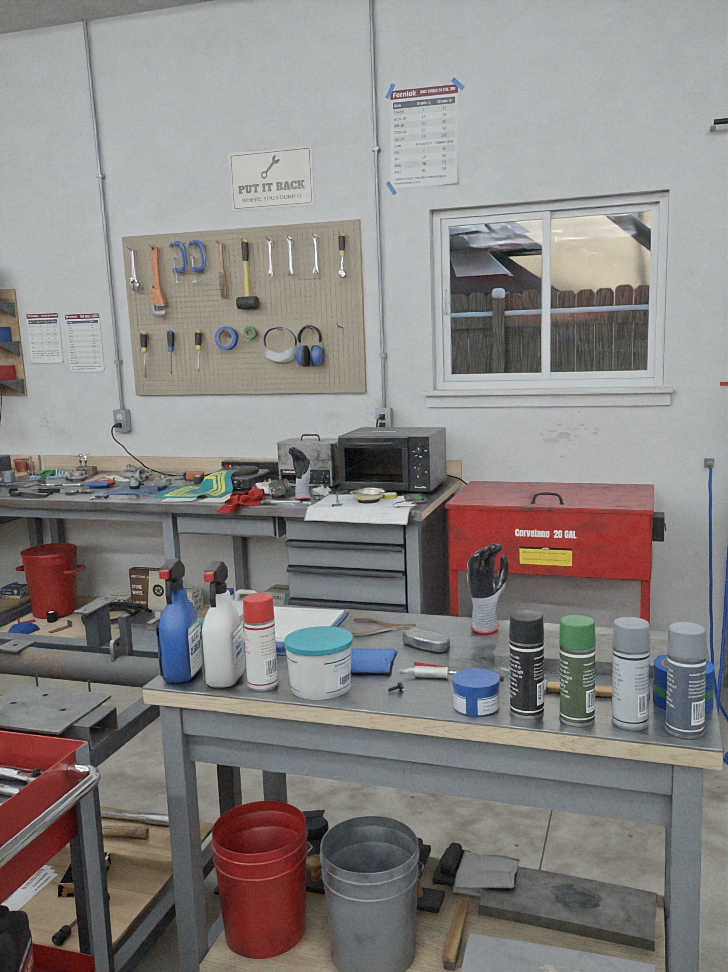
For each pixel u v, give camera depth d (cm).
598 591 395.2
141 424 452.9
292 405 424.7
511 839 275.9
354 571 350.7
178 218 424.9
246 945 200.0
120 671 221.8
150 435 452.5
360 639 211.8
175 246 419.4
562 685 163.4
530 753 165.7
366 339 406.8
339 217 400.1
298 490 364.9
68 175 439.0
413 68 377.9
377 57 381.7
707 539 376.4
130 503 374.5
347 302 403.9
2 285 463.1
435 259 396.0
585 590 396.9
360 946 190.0
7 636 258.8
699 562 379.2
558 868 260.9
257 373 424.6
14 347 462.2
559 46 358.7
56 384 464.4
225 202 415.9
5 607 466.7
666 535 381.4
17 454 480.6
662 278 368.2
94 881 159.2
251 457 436.8
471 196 380.2
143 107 419.8
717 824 280.7
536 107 365.6
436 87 376.3
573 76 359.1
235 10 397.3
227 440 439.2
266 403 428.7
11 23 421.8
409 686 183.4
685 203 354.9
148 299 435.4
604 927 202.1
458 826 283.9
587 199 371.6
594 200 370.8
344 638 181.7
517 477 396.9
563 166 366.5
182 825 193.6
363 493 360.9
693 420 369.2
